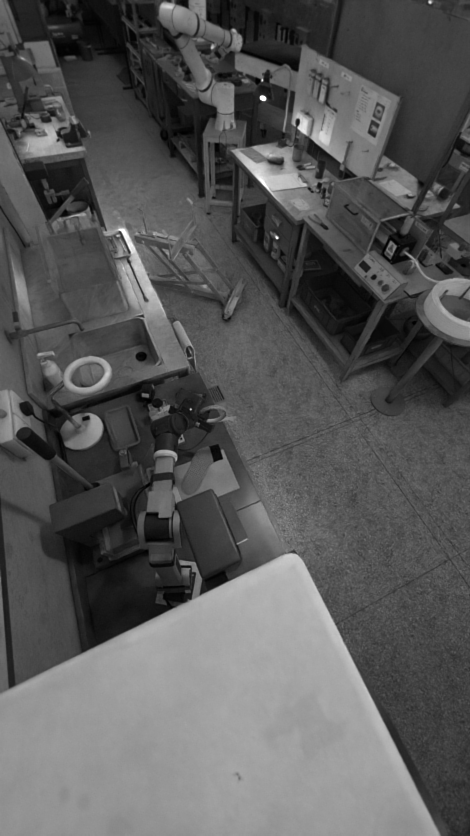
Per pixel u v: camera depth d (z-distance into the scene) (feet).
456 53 5.339
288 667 0.866
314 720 0.814
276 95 17.851
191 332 8.650
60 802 0.731
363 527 6.198
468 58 5.216
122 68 19.432
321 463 6.843
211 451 4.029
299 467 6.783
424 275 5.699
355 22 6.731
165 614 0.942
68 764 0.762
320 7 13.389
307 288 8.016
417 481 6.699
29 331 3.849
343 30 7.037
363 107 6.554
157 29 13.614
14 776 0.750
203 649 0.881
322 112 7.568
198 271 8.235
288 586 0.964
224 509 3.673
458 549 6.043
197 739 0.790
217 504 1.742
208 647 0.884
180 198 12.088
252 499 3.753
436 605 5.569
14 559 2.333
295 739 0.795
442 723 4.794
